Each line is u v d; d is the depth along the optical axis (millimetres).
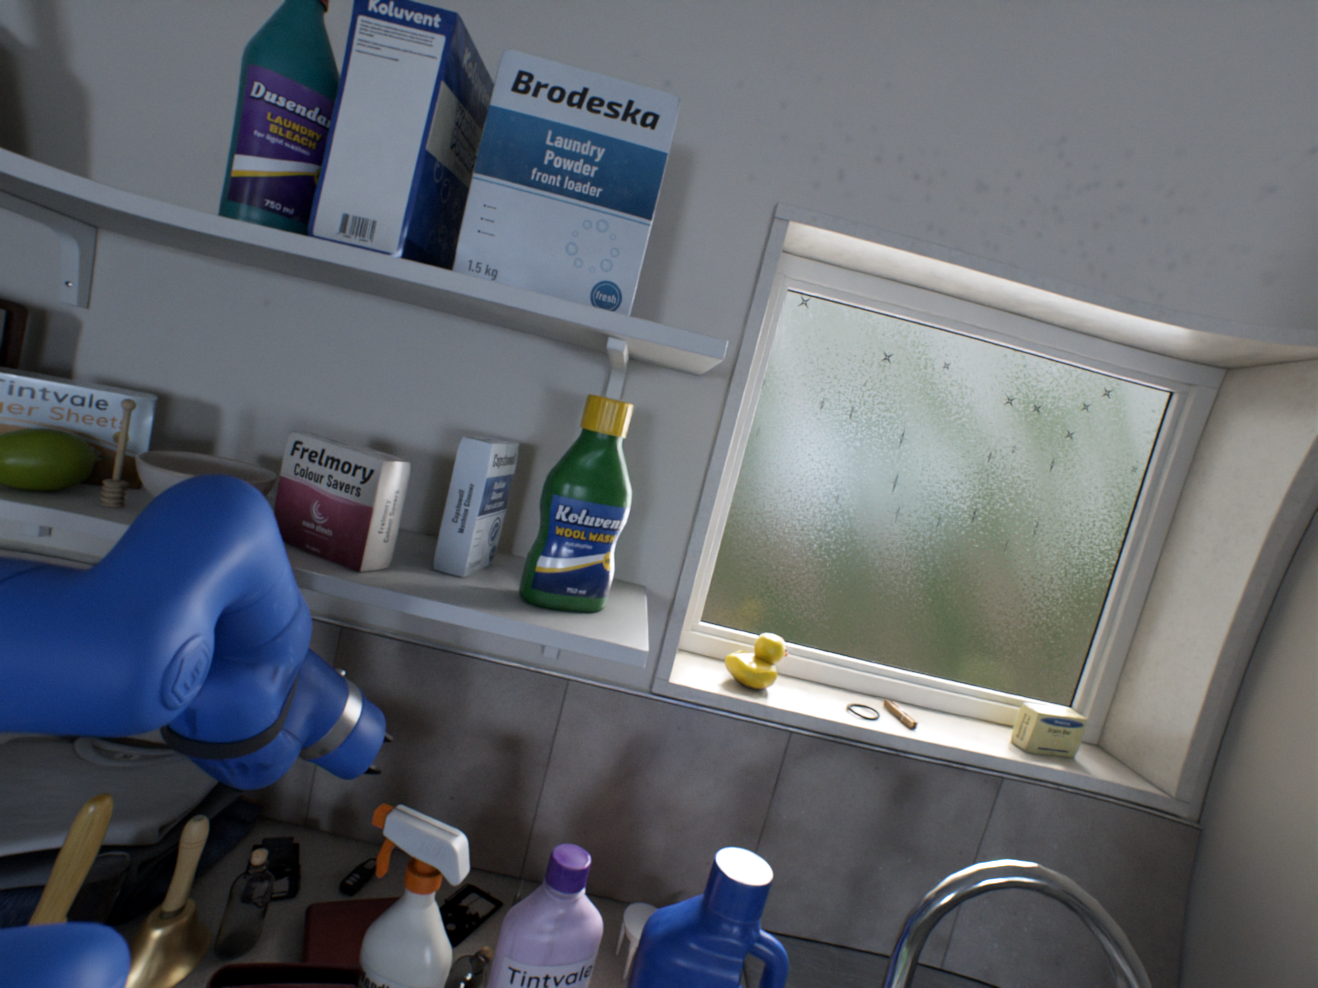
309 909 774
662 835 931
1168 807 929
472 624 650
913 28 833
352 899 825
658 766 921
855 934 949
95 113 839
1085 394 1034
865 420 1036
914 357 1027
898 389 1032
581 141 681
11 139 843
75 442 679
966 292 954
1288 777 868
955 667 1078
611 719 913
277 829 911
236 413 877
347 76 625
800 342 1024
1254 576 896
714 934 625
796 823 930
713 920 632
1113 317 886
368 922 772
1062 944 952
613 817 928
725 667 1016
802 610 1066
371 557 682
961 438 1040
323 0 673
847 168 851
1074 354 1012
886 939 951
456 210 743
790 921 946
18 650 330
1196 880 939
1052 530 1056
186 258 856
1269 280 869
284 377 873
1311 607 877
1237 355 934
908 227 859
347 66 624
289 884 823
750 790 925
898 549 1057
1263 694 899
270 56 643
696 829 930
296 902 801
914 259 871
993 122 846
